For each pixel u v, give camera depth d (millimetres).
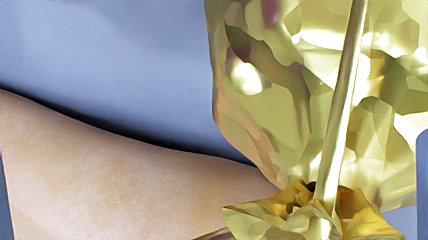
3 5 274
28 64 292
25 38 283
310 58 190
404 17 187
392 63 187
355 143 191
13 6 273
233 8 206
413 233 311
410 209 302
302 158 196
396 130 192
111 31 271
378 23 187
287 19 192
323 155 178
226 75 202
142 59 278
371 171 194
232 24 204
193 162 283
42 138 283
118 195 273
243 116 203
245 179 279
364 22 173
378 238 179
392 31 187
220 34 206
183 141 303
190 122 295
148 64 279
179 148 306
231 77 201
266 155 204
